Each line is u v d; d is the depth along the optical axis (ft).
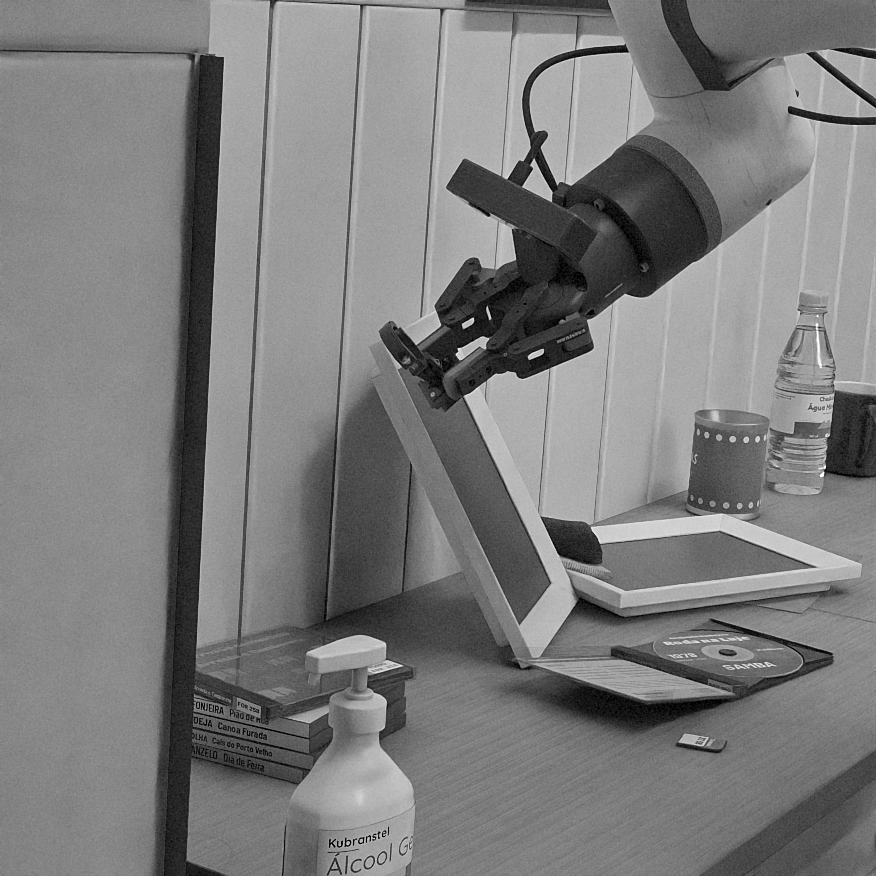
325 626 5.721
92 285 1.812
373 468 5.902
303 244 5.447
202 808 4.433
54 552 1.828
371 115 5.607
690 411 7.585
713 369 7.692
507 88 6.160
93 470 1.853
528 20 6.198
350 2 5.444
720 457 7.155
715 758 4.934
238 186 5.182
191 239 1.910
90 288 1.810
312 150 5.412
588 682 5.140
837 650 5.827
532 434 6.636
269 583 5.573
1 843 1.834
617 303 6.975
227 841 4.275
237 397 5.321
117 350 1.853
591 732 5.049
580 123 6.561
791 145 5.260
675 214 5.124
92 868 1.945
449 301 5.167
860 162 8.546
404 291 5.884
